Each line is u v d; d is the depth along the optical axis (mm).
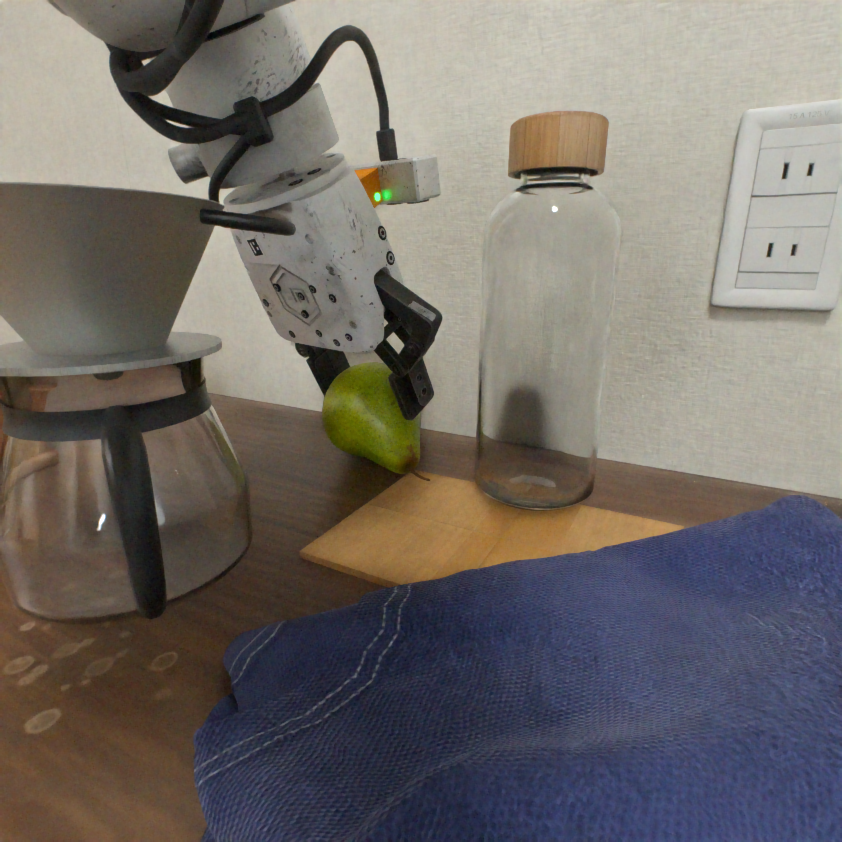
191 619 227
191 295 604
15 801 151
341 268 285
